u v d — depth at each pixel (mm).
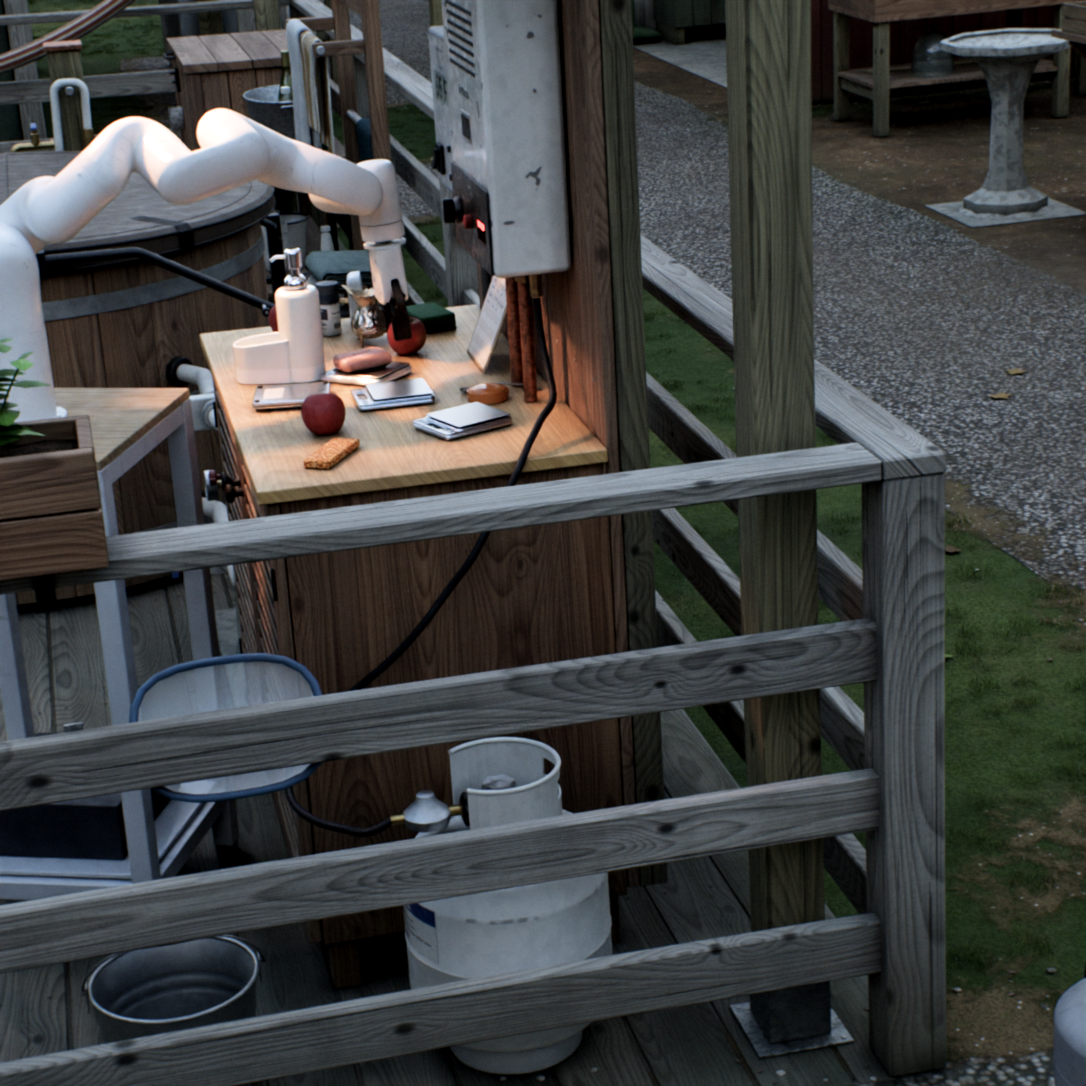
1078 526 5479
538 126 3389
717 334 3677
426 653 3461
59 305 5092
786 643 3076
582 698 3033
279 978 3670
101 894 2976
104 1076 3048
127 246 5102
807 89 2945
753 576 3173
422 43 15042
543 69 3364
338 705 2955
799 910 3340
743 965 3223
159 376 5274
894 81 10696
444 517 2875
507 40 3339
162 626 5188
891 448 3033
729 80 2993
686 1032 3450
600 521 3458
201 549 2814
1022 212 8822
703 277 8200
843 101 11149
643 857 3131
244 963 3344
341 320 4273
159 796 3918
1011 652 4776
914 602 3067
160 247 5158
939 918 3238
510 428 3537
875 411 3200
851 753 3373
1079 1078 2307
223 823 4063
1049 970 3562
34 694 4851
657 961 3189
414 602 3430
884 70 10581
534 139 3394
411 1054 3435
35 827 3778
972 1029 3420
